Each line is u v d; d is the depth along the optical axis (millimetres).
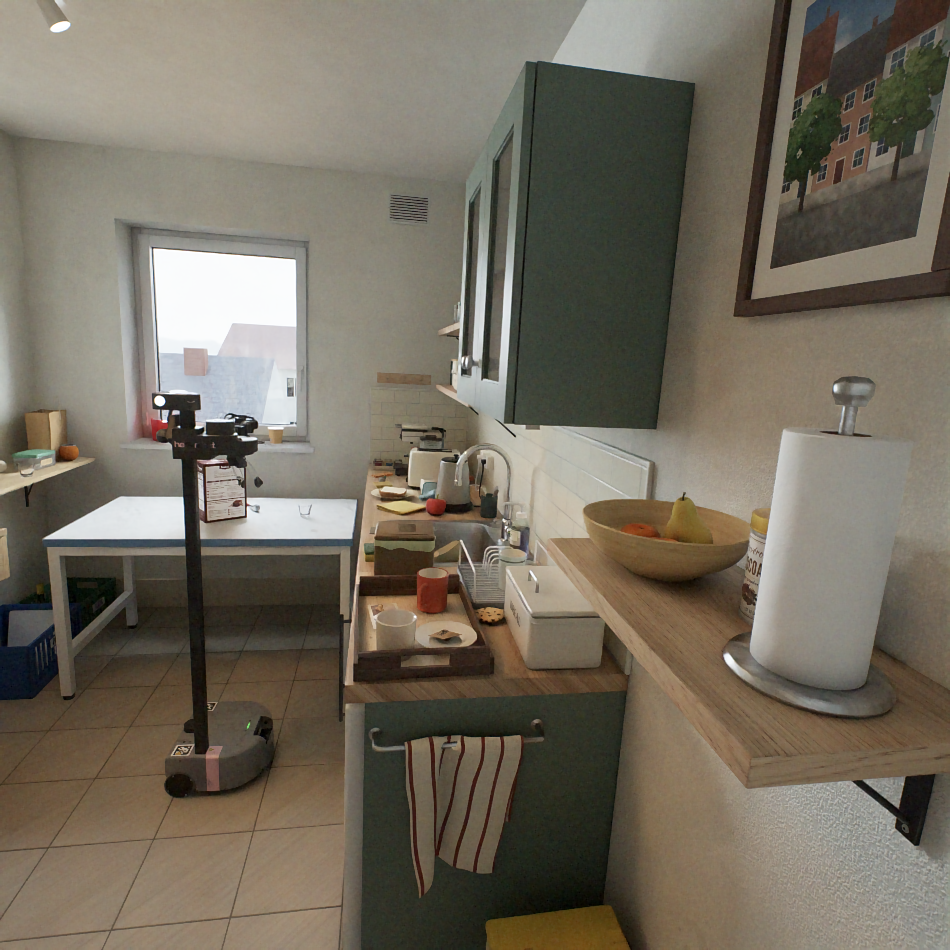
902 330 612
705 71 999
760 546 655
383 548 1581
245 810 1983
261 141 2810
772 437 810
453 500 2491
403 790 1213
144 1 1712
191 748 2039
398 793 1212
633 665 1230
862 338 662
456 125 2495
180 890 1679
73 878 1699
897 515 496
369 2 1659
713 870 929
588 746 1266
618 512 931
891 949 610
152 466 3335
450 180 3262
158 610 3443
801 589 513
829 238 701
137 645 3029
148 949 1511
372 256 3305
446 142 2696
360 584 1548
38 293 3072
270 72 2108
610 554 789
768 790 804
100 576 3409
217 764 2011
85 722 2396
